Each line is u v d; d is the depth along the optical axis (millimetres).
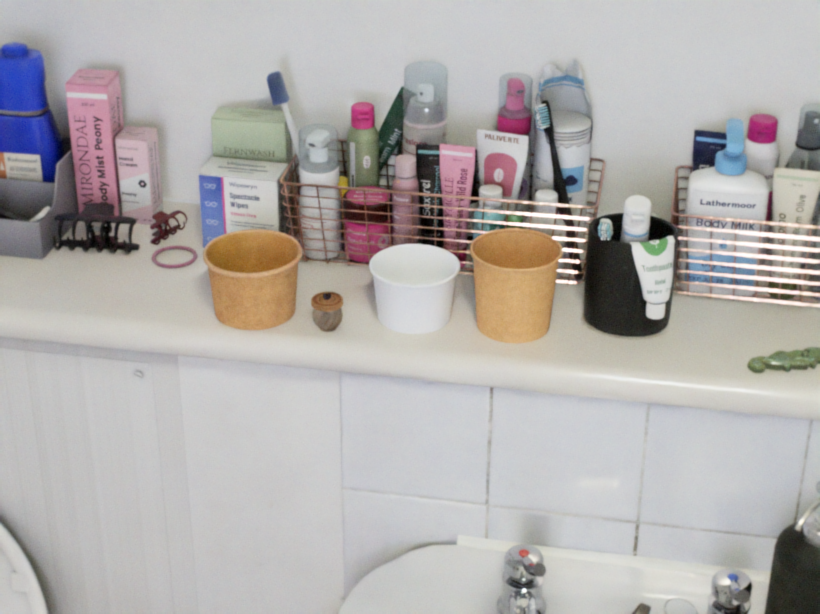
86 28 1717
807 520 1442
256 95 1718
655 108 1639
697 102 1628
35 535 1737
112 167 1714
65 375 1622
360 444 1583
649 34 1602
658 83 1626
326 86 1697
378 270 1562
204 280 1631
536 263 1553
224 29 1687
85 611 1779
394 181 1612
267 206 1653
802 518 1400
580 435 1529
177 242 1708
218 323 1552
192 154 1769
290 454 1615
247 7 1670
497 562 1595
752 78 1604
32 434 1668
